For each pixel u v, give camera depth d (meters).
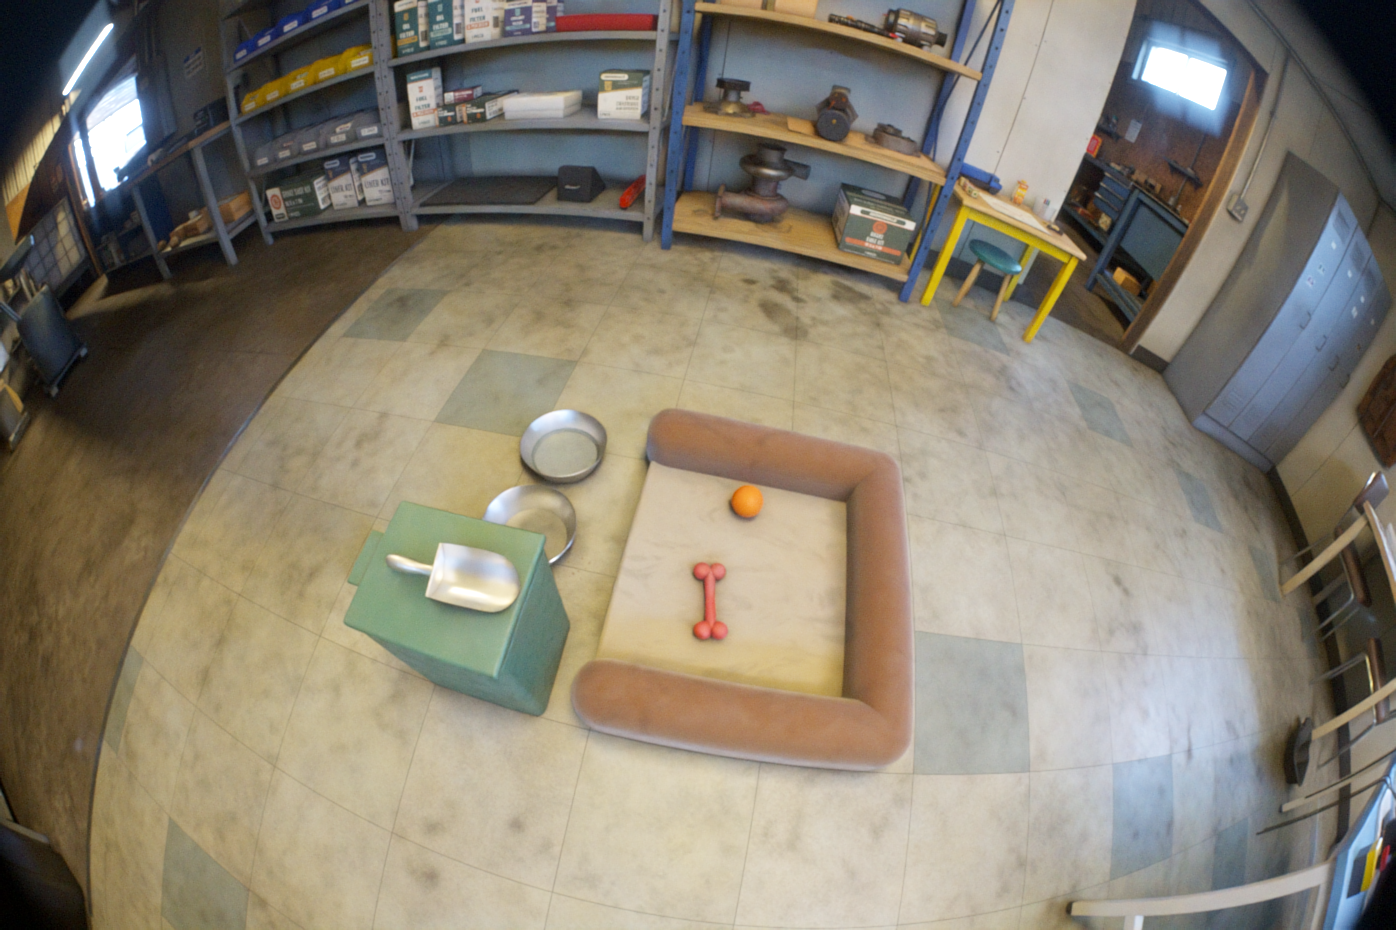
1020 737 0.815
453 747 0.723
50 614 0.511
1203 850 0.566
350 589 0.857
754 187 1.633
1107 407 1.586
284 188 1.576
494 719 0.765
